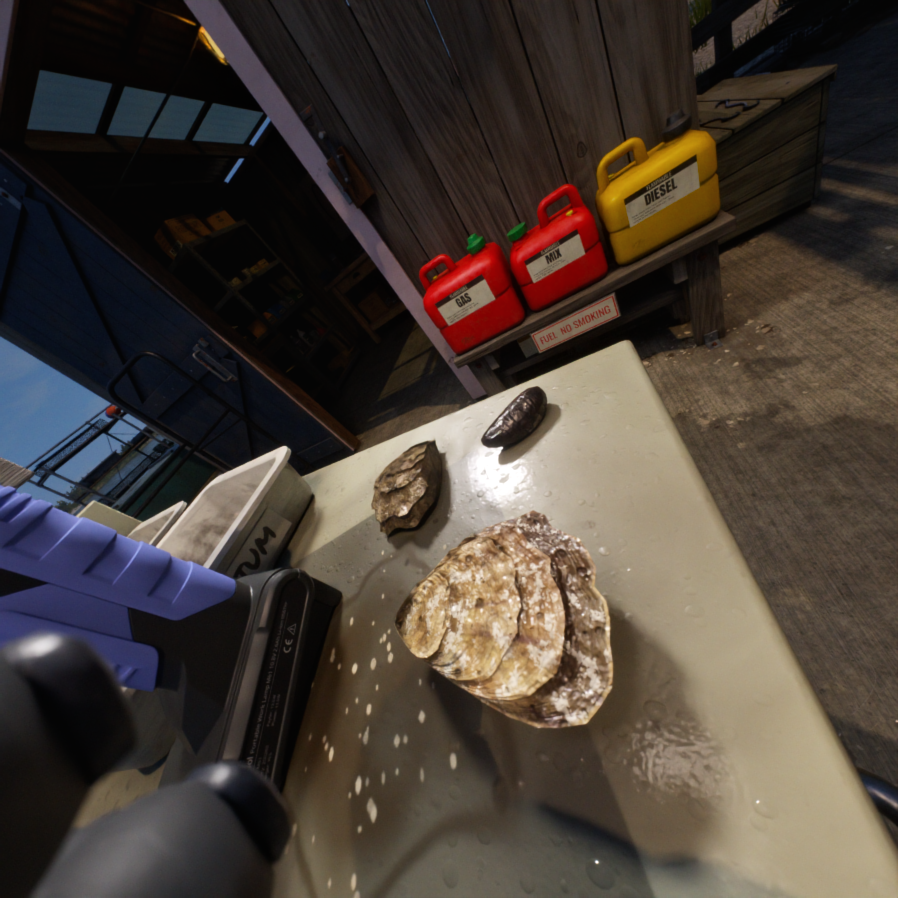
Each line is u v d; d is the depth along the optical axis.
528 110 1.003
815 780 0.062
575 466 0.141
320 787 0.115
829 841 0.058
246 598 0.141
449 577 0.110
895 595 0.594
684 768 0.072
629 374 0.157
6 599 0.090
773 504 0.782
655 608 0.093
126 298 1.635
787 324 1.064
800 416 0.870
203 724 0.120
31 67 1.140
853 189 1.272
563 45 0.904
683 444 0.121
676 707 0.078
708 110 1.446
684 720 0.076
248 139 3.426
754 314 1.163
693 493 0.107
